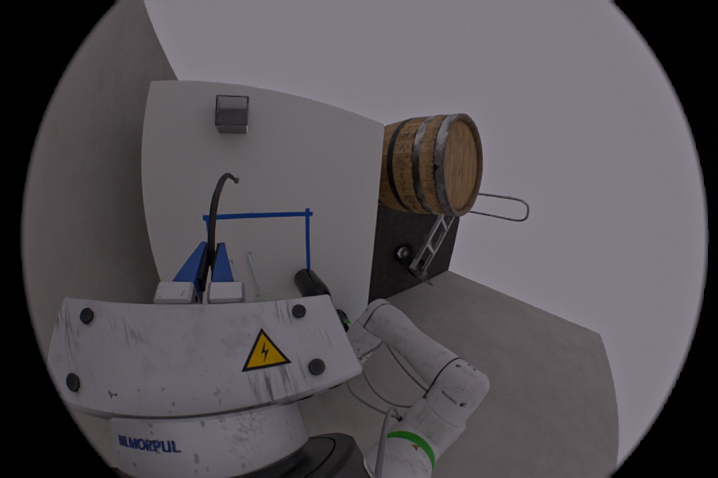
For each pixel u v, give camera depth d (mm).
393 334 479
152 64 222
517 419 627
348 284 762
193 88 255
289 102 422
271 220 498
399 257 1921
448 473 426
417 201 954
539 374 918
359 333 586
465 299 2210
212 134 330
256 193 450
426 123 773
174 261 341
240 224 443
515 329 1538
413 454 163
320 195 576
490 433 597
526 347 1252
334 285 715
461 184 923
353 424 742
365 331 584
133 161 302
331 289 711
